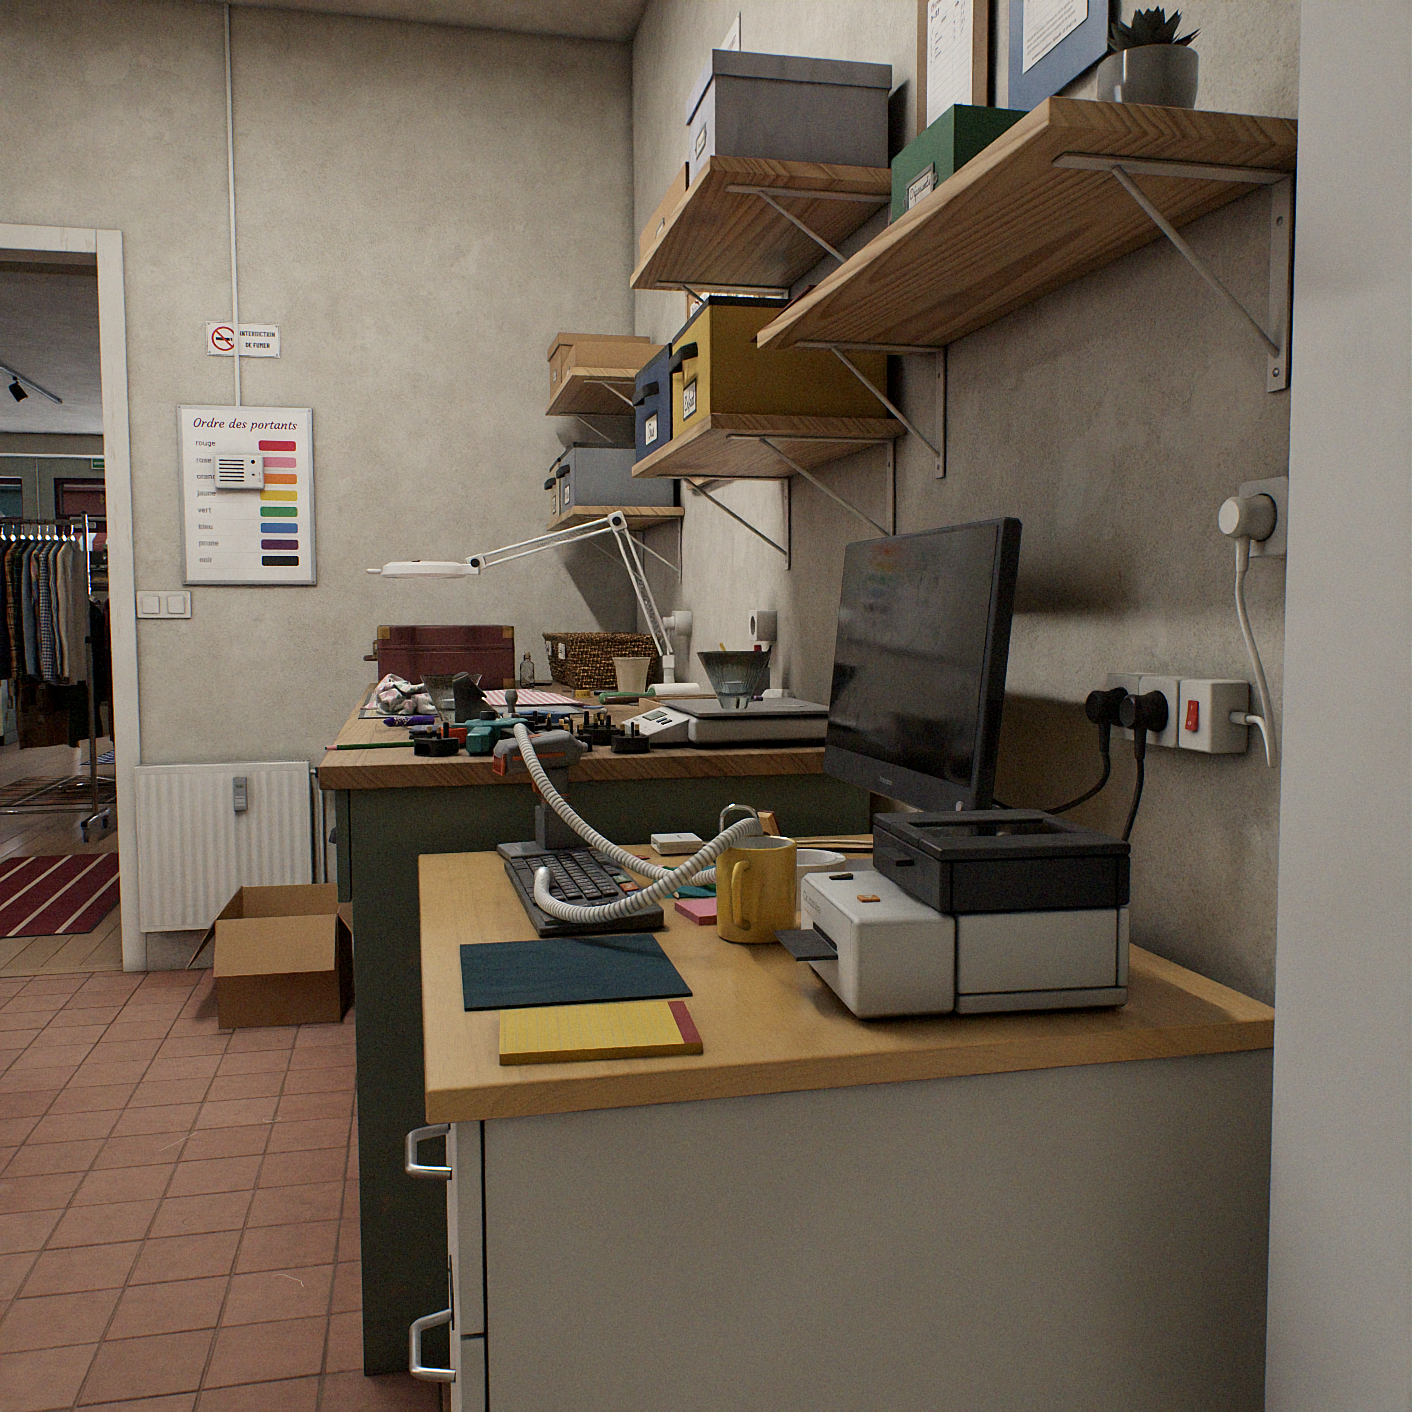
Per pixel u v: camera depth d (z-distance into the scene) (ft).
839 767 5.638
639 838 6.190
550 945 4.119
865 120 6.202
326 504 13.142
